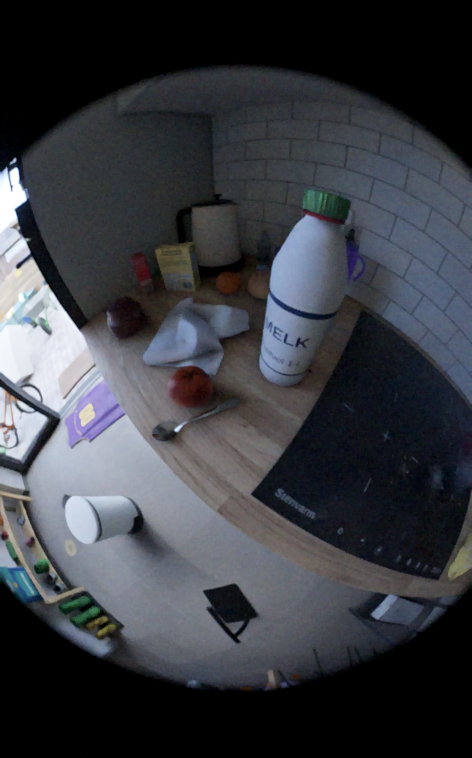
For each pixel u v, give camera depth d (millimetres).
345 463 216
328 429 244
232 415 265
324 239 108
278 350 223
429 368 304
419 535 118
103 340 354
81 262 280
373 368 302
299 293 146
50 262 209
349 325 373
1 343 847
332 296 141
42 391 1268
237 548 752
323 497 193
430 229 137
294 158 207
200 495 205
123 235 328
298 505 190
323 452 227
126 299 318
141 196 274
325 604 422
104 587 405
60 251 210
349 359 312
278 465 221
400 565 96
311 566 142
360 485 196
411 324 341
